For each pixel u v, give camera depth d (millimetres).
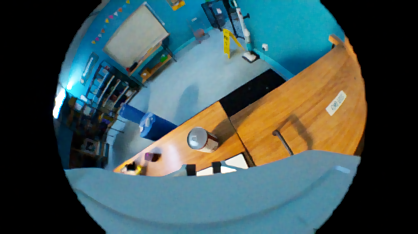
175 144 464
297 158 56
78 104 2657
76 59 1456
